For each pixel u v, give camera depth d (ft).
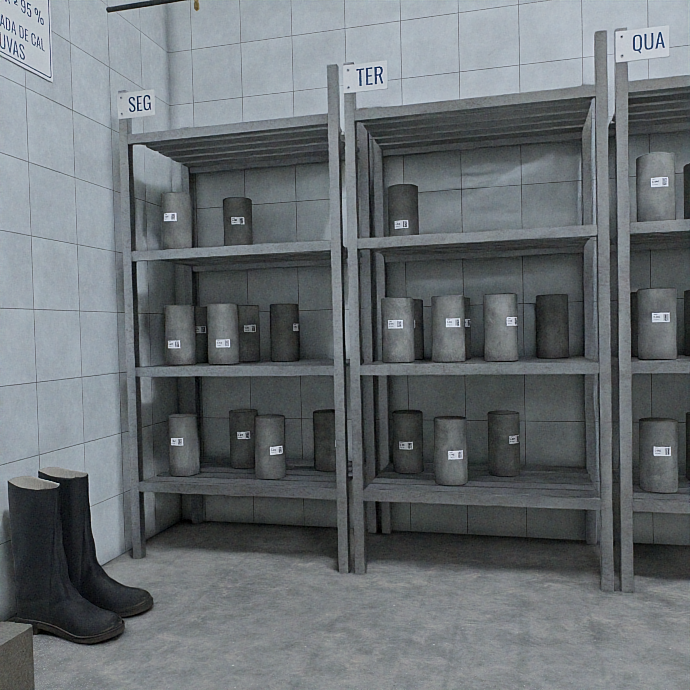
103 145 7.171
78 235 6.740
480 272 7.677
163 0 6.721
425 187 7.798
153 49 8.195
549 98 6.030
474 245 6.959
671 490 6.184
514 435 7.016
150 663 4.912
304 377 8.240
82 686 4.611
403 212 7.182
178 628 5.486
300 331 8.232
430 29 7.723
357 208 6.541
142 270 7.878
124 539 7.438
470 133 7.198
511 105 6.139
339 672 4.719
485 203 7.637
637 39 5.823
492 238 6.194
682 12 7.074
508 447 7.000
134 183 7.742
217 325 7.221
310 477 7.223
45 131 6.290
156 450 8.120
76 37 6.757
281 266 8.159
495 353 6.518
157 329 8.185
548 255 7.488
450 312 6.609
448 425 6.646
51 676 4.757
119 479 7.363
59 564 5.442
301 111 8.135
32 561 5.400
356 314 6.535
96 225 7.031
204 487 6.997
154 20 8.228
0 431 5.689
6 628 4.019
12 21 5.880
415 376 7.902
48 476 5.787
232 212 7.661
